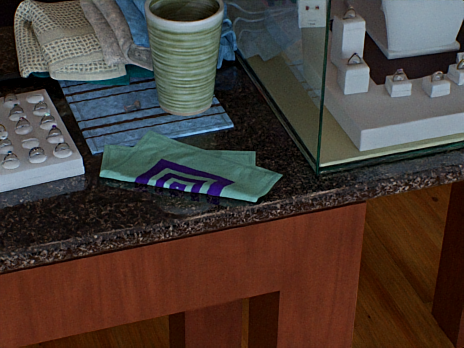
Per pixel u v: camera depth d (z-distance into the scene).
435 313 2.585
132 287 1.459
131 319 1.490
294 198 1.467
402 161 1.537
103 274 1.430
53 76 1.661
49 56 1.664
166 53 1.551
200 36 1.532
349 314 1.623
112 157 1.534
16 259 1.370
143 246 1.426
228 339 2.263
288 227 1.488
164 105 1.619
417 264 2.784
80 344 2.539
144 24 1.676
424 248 2.836
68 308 1.443
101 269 1.425
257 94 1.677
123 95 1.663
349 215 1.512
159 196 1.464
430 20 1.640
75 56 1.672
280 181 1.495
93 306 1.455
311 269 1.546
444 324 2.549
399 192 1.516
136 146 1.553
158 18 1.523
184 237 1.442
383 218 2.936
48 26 1.706
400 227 2.906
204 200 1.458
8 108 1.586
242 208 1.447
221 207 1.446
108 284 1.442
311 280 1.558
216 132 1.591
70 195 1.463
